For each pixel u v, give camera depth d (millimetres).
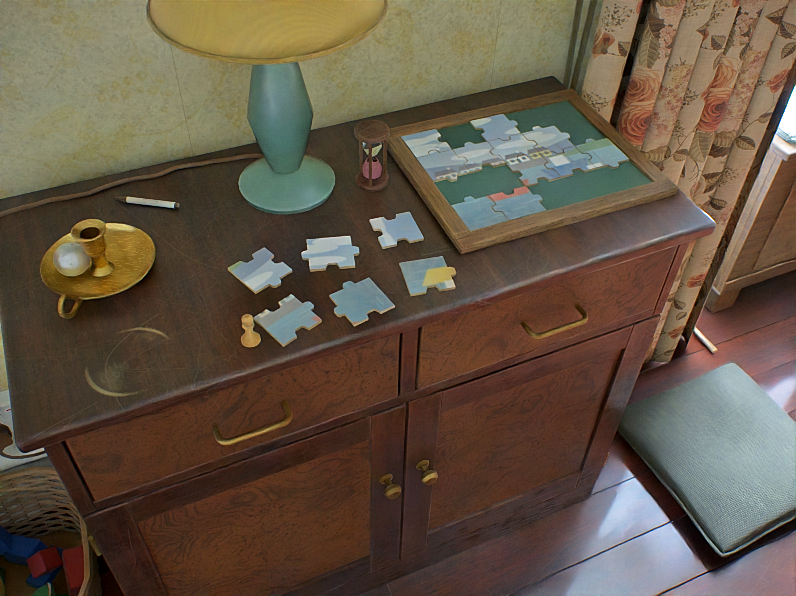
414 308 964
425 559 1516
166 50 1084
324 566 1367
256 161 1141
